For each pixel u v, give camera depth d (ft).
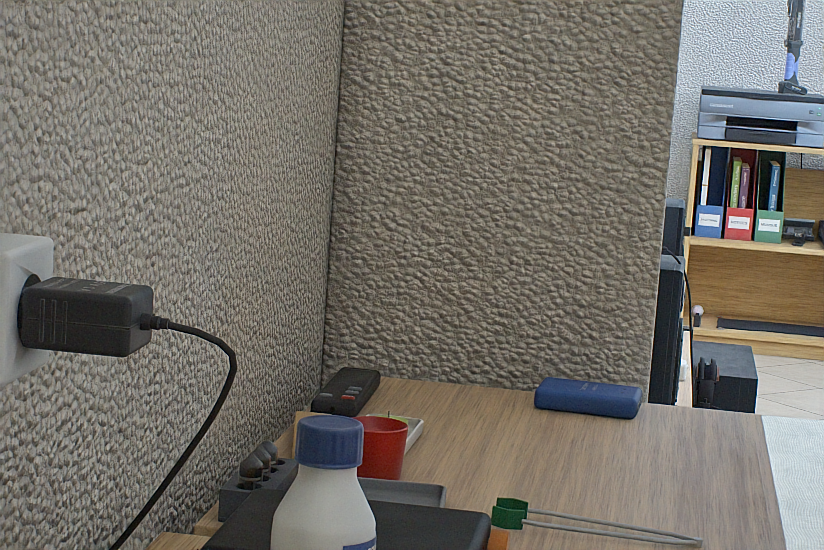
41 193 3.464
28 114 3.356
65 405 3.723
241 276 5.181
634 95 6.246
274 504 3.965
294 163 5.766
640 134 6.262
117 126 3.899
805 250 19.998
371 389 5.987
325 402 5.668
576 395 5.999
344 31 6.364
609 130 6.276
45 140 3.460
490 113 6.328
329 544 3.202
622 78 6.243
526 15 6.261
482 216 6.385
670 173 21.495
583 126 6.287
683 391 9.630
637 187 6.290
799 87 20.195
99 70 3.743
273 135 5.427
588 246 6.345
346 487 3.238
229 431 5.208
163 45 4.189
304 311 6.151
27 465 3.526
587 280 6.362
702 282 21.445
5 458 3.401
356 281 6.486
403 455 5.016
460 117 6.346
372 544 3.263
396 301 6.475
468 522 3.932
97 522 4.017
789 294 21.314
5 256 2.967
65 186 3.599
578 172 6.312
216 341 3.083
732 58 21.196
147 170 4.153
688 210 20.125
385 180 6.418
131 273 4.102
